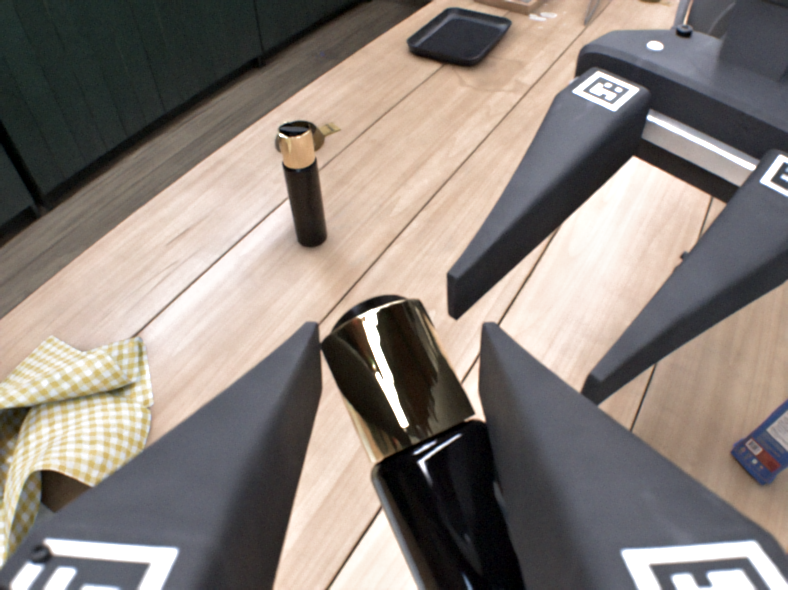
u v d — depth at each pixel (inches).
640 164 25.18
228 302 19.99
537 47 32.87
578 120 6.88
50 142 72.17
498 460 4.51
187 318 19.53
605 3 37.81
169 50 82.82
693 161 7.32
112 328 19.24
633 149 7.76
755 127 6.56
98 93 75.47
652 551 2.33
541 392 3.94
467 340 18.80
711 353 18.31
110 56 74.51
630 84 7.22
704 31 8.97
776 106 6.45
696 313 5.33
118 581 2.15
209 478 2.90
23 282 68.25
